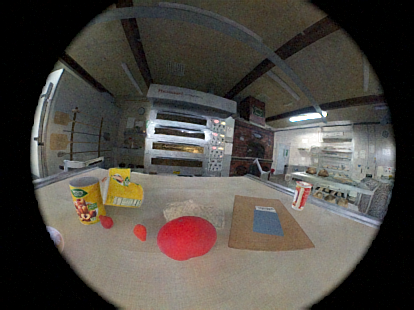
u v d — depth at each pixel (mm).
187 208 225
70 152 750
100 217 104
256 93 2404
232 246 145
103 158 1273
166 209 229
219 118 2239
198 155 2090
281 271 73
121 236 108
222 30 658
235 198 377
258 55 1131
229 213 275
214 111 2190
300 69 1068
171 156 1893
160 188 387
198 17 474
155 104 1707
